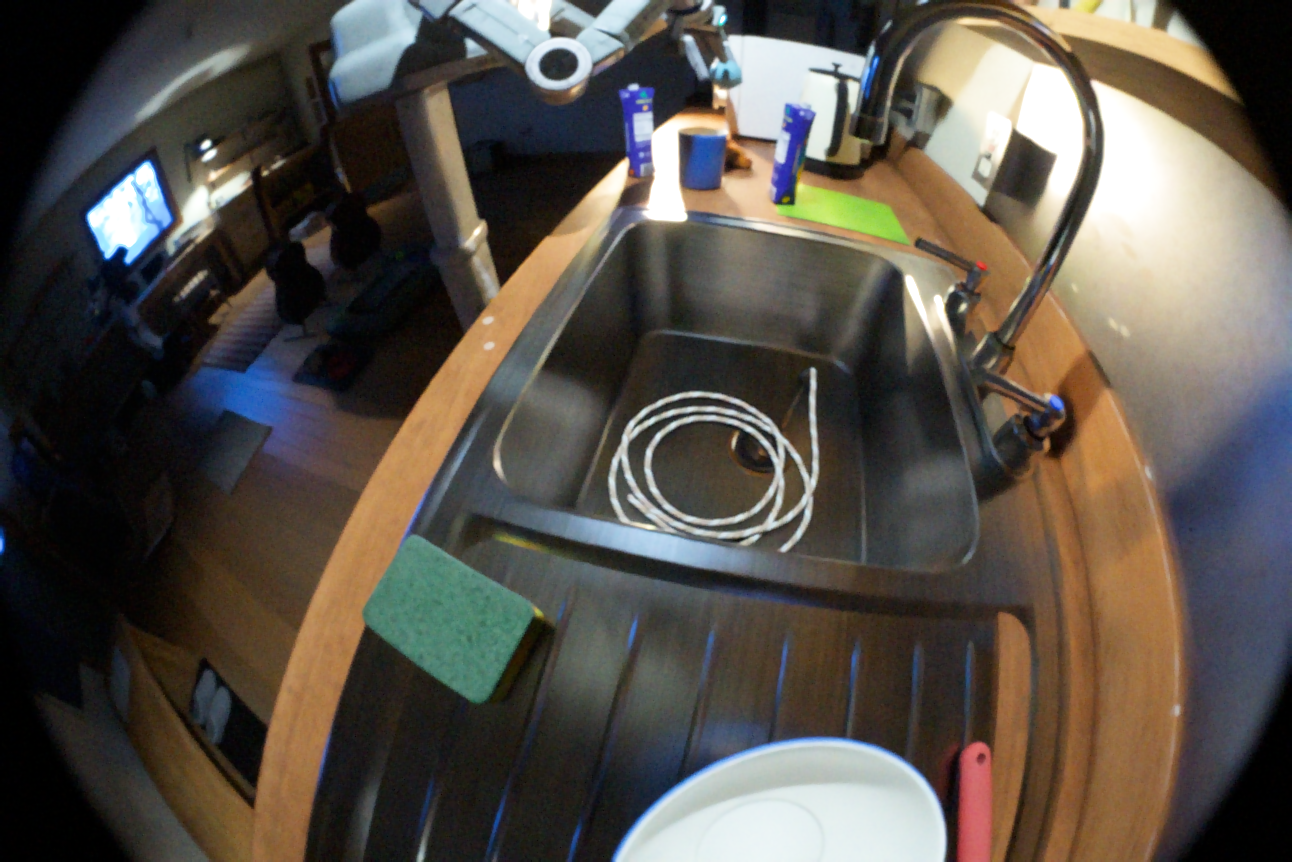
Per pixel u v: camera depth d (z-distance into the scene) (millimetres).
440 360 1689
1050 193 280
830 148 590
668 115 2843
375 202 3270
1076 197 162
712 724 194
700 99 2149
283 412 1549
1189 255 98
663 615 233
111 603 676
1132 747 85
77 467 695
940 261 486
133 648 407
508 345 367
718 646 220
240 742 665
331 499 1276
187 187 1775
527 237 2342
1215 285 76
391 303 1774
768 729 191
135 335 1409
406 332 1830
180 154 1454
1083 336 261
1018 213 357
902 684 198
